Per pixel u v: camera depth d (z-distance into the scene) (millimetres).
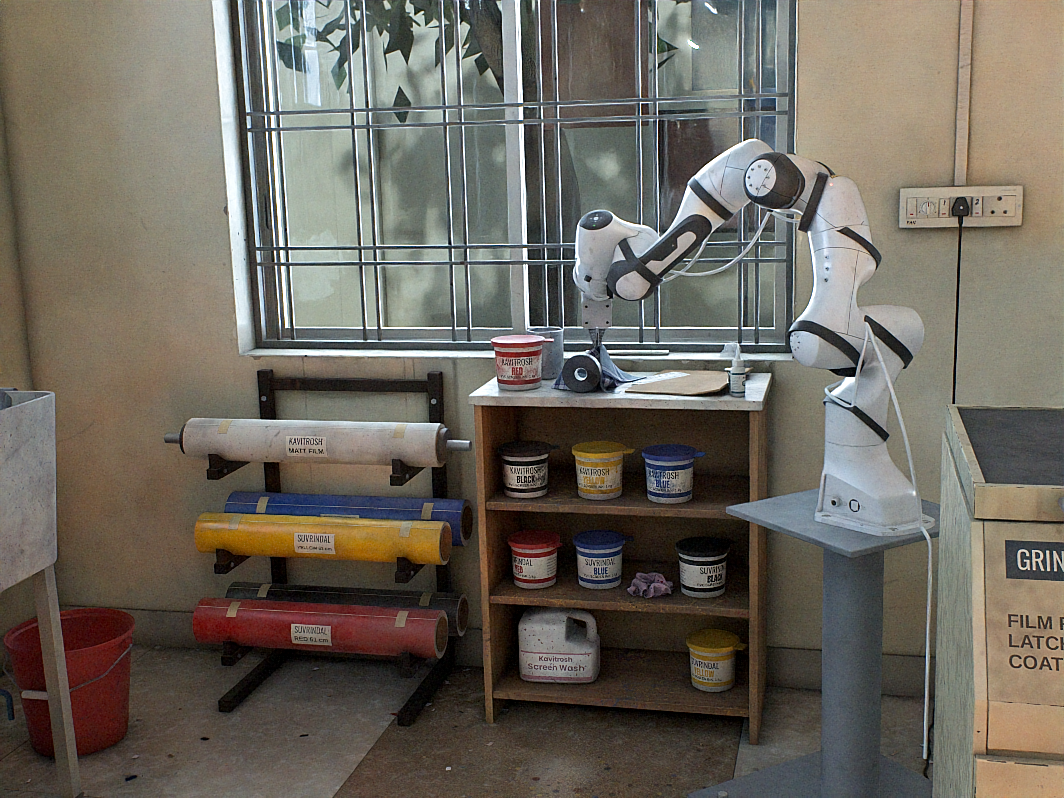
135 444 3471
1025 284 2879
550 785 2728
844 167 2919
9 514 2449
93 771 2856
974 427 1819
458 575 3329
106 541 3550
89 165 3344
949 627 1785
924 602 3067
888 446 3016
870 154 2901
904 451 3010
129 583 3559
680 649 3209
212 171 3270
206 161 3268
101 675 2884
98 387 3463
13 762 2912
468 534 3184
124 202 3342
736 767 2783
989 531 1505
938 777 1954
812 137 2922
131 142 3305
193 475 3449
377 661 3409
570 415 3157
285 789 2747
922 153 2876
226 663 3137
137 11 3233
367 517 3162
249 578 3471
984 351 2927
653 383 2924
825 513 2415
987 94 2822
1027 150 2826
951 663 1744
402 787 2739
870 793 2509
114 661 2929
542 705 3114
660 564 3147
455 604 3174
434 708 3116
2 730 3075
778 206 2422
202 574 3501
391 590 3249
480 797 2687
